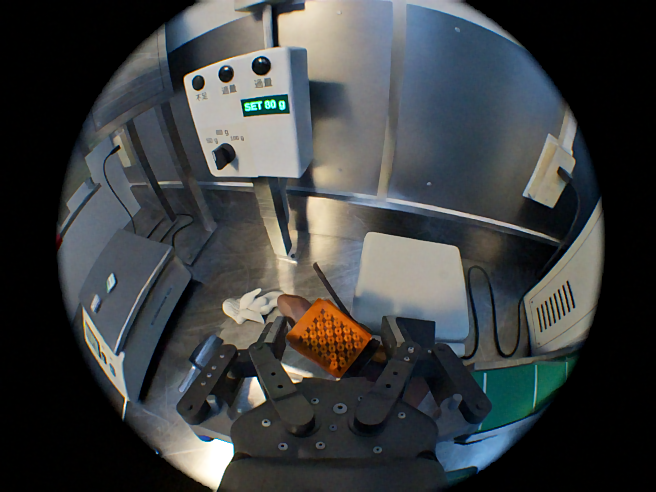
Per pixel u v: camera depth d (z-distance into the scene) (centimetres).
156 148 39.2
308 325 13.6
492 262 39.5
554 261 32.4
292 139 21.2
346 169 35.7
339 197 39.0
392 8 13.8
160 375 24.2
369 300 21.6
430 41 16.4
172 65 22.2
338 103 27.1
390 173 34.1
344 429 5.7
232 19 16.6
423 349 10.9
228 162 23.8
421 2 11.6
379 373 12.7
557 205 25.2
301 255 42.8
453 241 38.4
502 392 16.4
